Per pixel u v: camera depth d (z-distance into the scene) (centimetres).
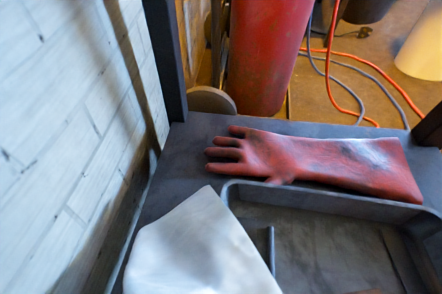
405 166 46.8
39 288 32.4
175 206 44.4
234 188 42.2
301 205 42.7
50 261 33.3
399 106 96.9
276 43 67.2
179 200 45.1
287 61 73.1
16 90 25.7
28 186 28.2
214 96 75.5
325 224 42.2
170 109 54.3
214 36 66.1
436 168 49.3
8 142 25.5
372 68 112.6
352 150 48.6
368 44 123.4
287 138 50.9
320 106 99.2
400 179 44.8
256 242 40.1
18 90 25.9
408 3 143.4
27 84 26.7
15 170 26.5
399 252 39.6
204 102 77.4
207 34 116.7
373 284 37.4
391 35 126.9
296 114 96.7
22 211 28.0
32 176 28.5
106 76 40.0
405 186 44.0
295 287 36.8
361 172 45.9
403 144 52.6
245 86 79.2
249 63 72.8
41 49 28.1
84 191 37.7
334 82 107.8
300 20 65.0
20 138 26.6
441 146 52.0
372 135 54.1
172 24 40.9
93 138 38.2
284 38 66.6
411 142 52.9
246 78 76.9
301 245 40.2
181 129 55.7
